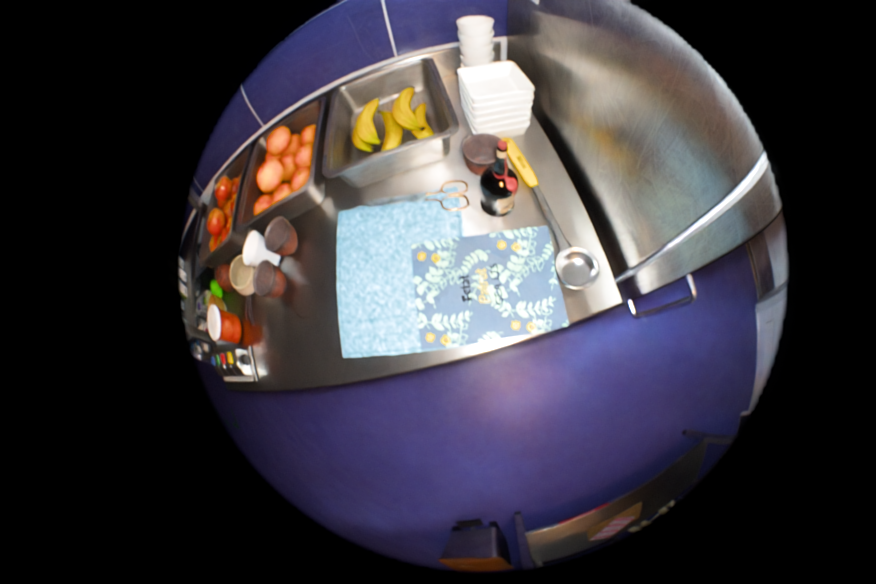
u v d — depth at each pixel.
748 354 1.173
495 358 1.294
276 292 0.430
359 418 1.208
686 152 0.220
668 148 0.249
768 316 1.038
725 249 0.206
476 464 1.142
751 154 0.108
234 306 0.464
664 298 1.343
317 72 0.451
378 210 0.508
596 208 0.500
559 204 0.507
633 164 0.337
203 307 0.521
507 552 0.706
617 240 0.458
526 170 0.507
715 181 0.190
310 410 1.205
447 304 0.457
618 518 0.704
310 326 0.454
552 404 1.224
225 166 0.503
